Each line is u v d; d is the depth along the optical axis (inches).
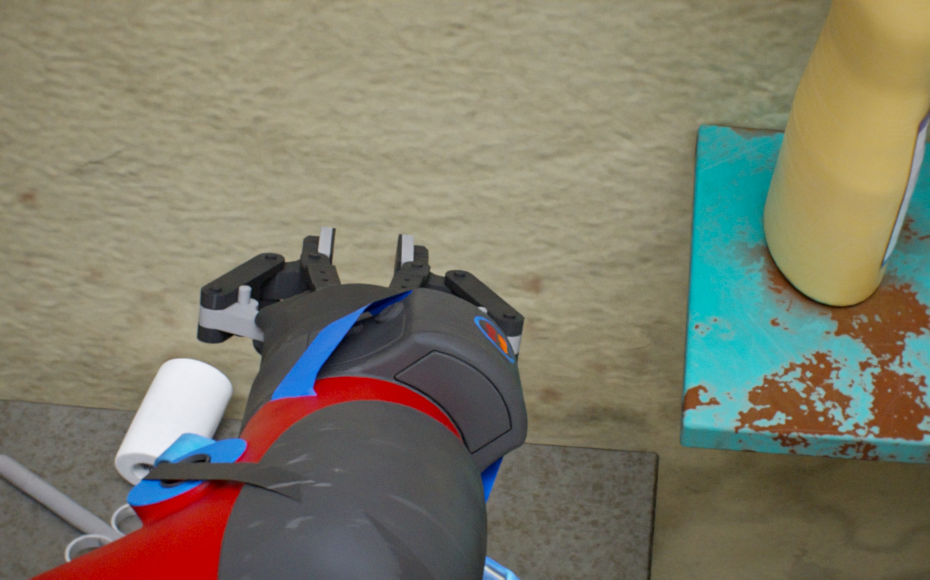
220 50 44.22
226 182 47.45
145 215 48.57
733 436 39.82
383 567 28.22
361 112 45.33
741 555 57.55
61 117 46.22
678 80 43.77
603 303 49.63
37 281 50.82
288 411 31.34
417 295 33.62
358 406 30.77
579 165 46.04
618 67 43.63
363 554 28.19
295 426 30.24
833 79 38.05
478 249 48.50
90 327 52.06
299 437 29.88
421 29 43.27
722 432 39.75
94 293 50.99
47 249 49.84
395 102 45.00
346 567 28.13
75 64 44.89
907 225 42.87
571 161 45.96
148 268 50.07
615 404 52.65
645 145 45.37
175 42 44.14
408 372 32.34
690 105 44.31
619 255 48.24
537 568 50.47
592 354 51.17
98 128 46.40
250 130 46.06
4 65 45.08
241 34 43.80
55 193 48.23
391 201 47.48
